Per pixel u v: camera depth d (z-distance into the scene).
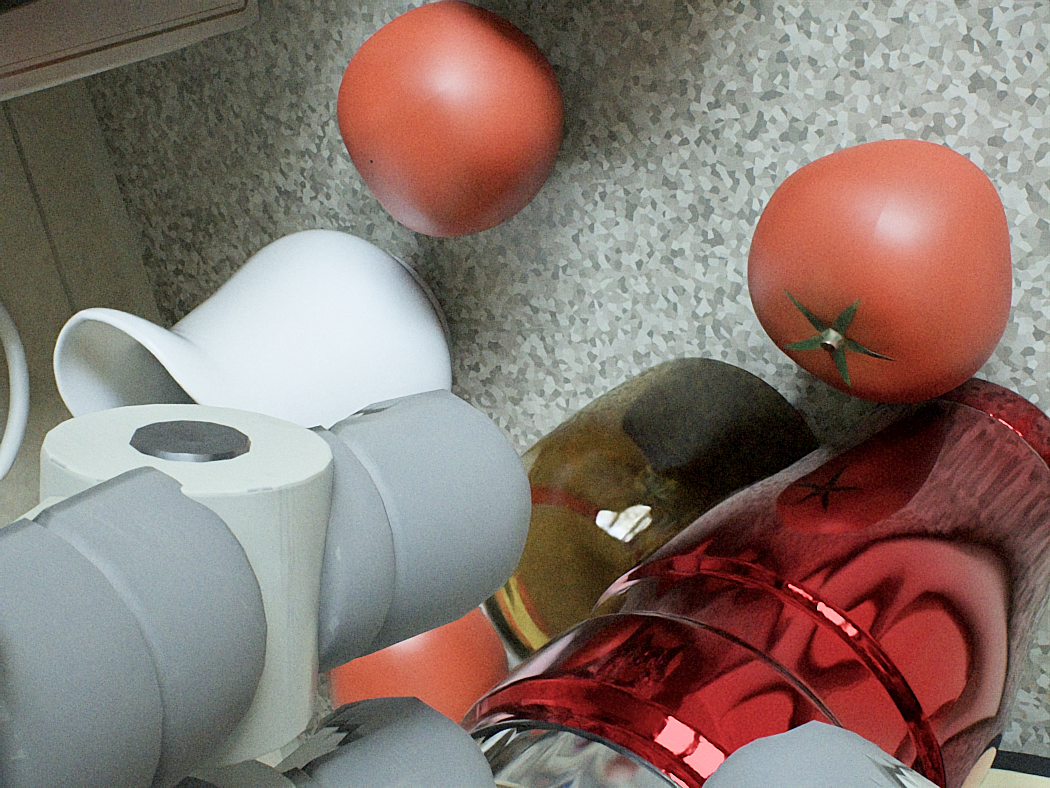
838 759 0.140
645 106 0.435
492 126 0.411
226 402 0.436
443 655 0.515
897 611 0.305
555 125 0.427
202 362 0.436
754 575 0.305
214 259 0.564
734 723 0.268
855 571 0.309
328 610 0.119
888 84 0.392
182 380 0.427
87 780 0.088
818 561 0.309
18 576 0.090
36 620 0.088
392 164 0.422
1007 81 0.374
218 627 0.102
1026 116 0.375
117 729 0.091
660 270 0.453
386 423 0.129
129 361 0.468
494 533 0.132
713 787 0.145
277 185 0.531
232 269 0.560
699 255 0.443
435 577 0.127
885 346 0.360
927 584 0.315
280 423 0.123
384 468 0.124
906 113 0.392
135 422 0.120
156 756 0.096
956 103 0.383
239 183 0.541
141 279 0.589
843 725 0.282
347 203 0.515
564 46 0.443
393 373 0.475
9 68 0.429
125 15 0.459
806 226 0.358
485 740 0.276
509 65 0.415
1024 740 0.442
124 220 0.583
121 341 0.456
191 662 0.098
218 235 0.558
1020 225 0.386
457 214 0.429
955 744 0.303
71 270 0.569
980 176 0.360
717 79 0.419
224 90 0.528
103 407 0.472
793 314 0.371
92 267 0.576
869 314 0.355
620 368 0.475
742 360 0.448
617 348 0.473
